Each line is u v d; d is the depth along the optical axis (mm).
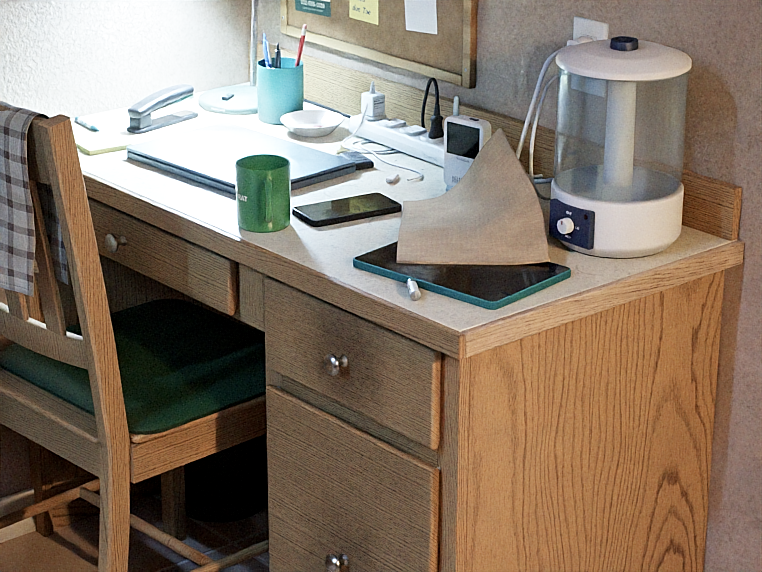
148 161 3151
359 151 3225
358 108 3414
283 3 3512
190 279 2960
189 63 3550
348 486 2769
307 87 3512
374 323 2647
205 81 3585
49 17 3331
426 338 2540
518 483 2696
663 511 2936
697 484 2974
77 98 3413
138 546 3548
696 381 2900
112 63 3441
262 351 3182
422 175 3105
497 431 2637
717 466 2978
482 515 2665
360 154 3175
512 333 2553
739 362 2894
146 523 3250
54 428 3028
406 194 3025
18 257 2798
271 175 2820
